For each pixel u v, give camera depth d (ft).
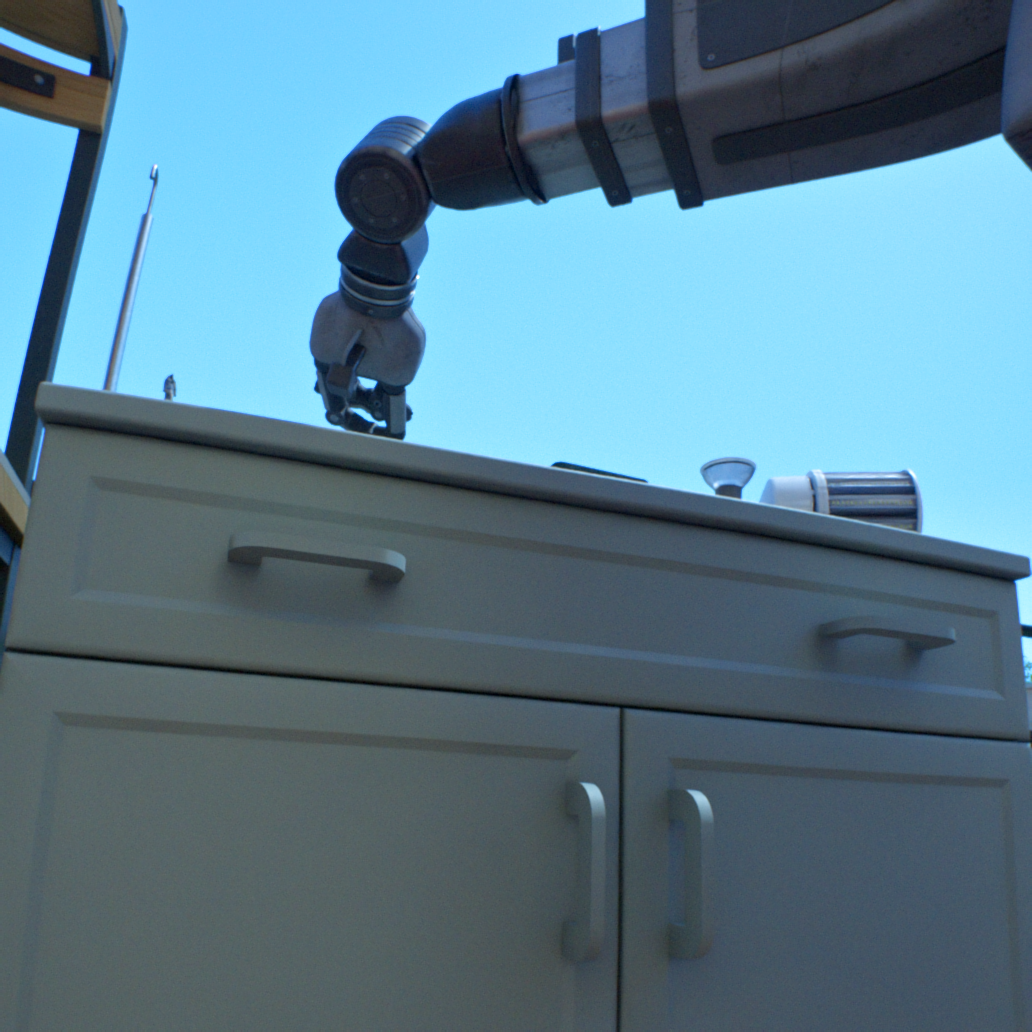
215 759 1.747
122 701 1.704
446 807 1.869
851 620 2.153
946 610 2.414
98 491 1.782
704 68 1.421
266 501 1.874
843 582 2.304
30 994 1.557
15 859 1.588
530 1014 1.834
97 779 1.674
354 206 1.827
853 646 2.288
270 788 1.768
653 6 1.491
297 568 1.877
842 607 2.303
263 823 1.750
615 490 2.101
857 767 2.198
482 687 1.945
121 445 1.804
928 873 2.219
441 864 1.842
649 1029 1.892
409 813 1.843
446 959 1.805
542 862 1.910
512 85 1.658
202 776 1.733
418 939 1.796
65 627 1.699
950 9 1.273
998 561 2.454
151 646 1.742
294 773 1.788
